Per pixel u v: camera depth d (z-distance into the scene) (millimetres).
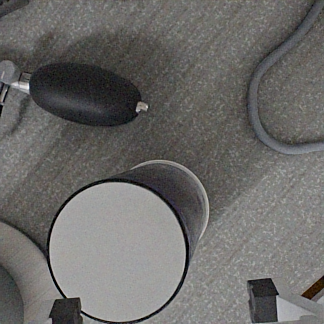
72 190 416
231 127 396
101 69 378
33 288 418
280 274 396
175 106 401
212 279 404
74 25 409
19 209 423
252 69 392
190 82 399
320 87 386
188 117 400
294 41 381
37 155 418
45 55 414
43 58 414
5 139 421
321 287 1275
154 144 405
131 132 407
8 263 419
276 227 395
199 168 401
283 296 200
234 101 395
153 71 403
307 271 393
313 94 387
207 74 397
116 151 409
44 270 416
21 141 420
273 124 392
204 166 400
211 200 401
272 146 387
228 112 396
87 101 367
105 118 371
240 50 393
